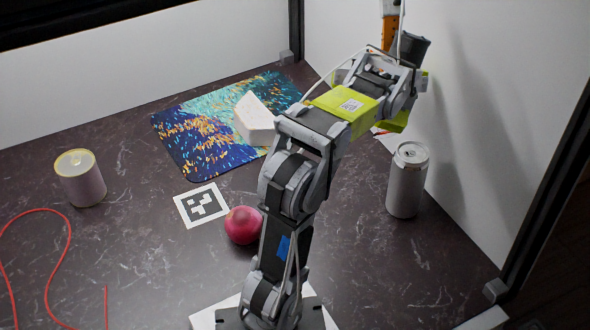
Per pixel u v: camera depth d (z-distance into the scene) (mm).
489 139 921
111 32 1199
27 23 292
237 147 1245
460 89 942
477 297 986
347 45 1238
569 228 2131
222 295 995
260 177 706
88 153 1118
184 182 1180
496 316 964
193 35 1299
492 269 1025
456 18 890
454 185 1058
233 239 1041
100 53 1218
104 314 973
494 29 825
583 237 2102
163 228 1098
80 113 1290
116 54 1237
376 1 1075
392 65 820
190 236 1084
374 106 758
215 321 942
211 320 948
